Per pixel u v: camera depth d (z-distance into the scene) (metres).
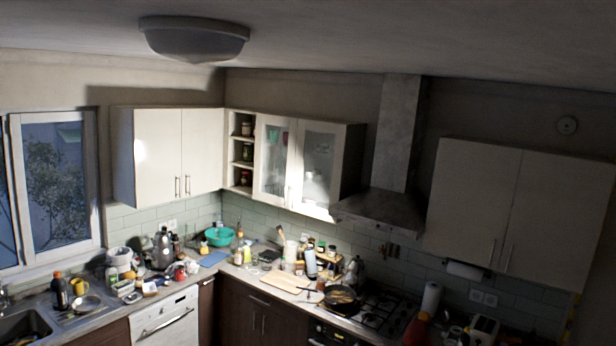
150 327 2.472
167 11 0.774
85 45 1.692
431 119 2.392
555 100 1.959
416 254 2.592
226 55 0.944
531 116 2.054
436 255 2.510
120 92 2.571
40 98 2.124
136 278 2.527
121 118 2.447
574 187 1.713
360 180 2.755
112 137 2.553
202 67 3.110
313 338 2.425
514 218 1.898
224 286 2.954
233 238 3.303
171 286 2.584
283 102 3.051
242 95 3.298
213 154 3.012
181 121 2.686
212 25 0.852
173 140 2.654
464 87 2.232
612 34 0.556
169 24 0.831
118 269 2.588
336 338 2.351
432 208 2.147
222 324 3.054
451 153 2.038
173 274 2.700
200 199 3.427
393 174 2.347
